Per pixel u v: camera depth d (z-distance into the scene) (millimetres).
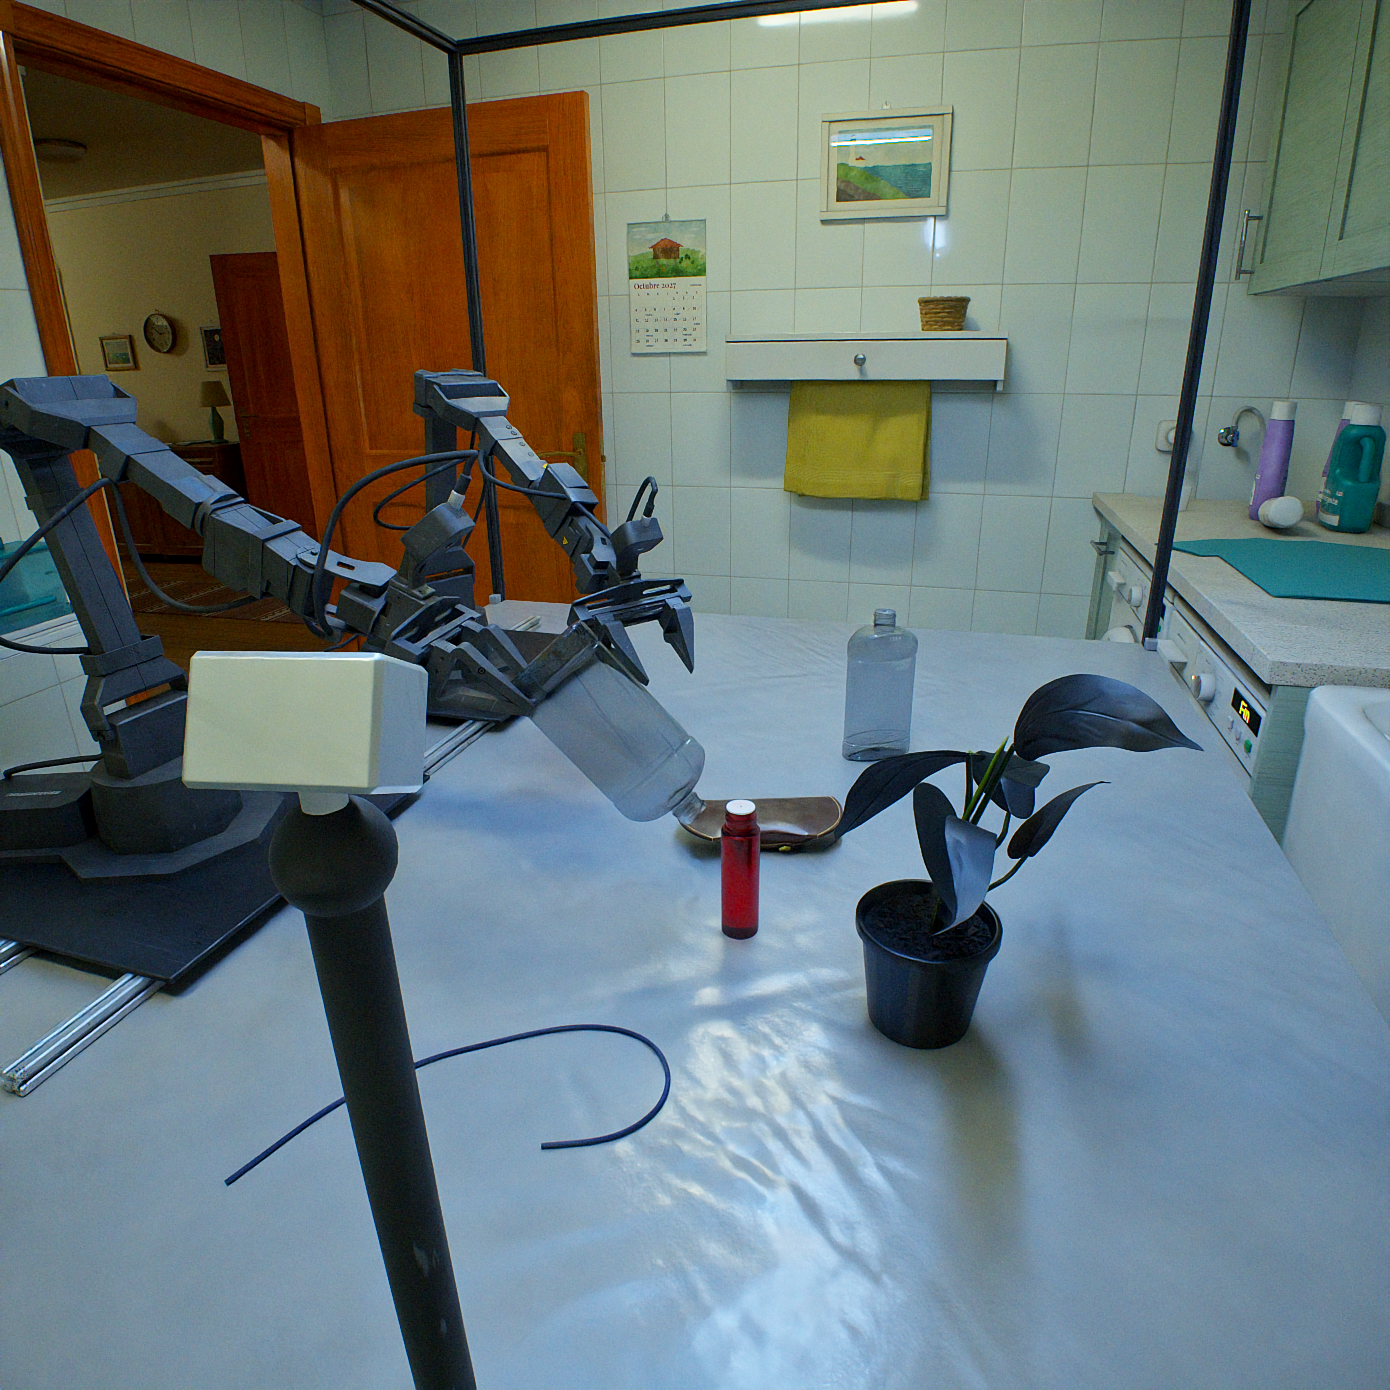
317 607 692
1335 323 2251
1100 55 2190
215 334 5925
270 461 5790
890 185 2426
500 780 1053
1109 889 815
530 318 2623
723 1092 596
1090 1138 551
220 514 702
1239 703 1304
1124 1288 456
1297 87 1921
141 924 738
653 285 2698
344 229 2690
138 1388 411
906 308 2535
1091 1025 647
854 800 664
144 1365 422
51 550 787
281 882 184
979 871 487
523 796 1013
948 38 2270
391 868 193
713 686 1345
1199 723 1180
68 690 2086
